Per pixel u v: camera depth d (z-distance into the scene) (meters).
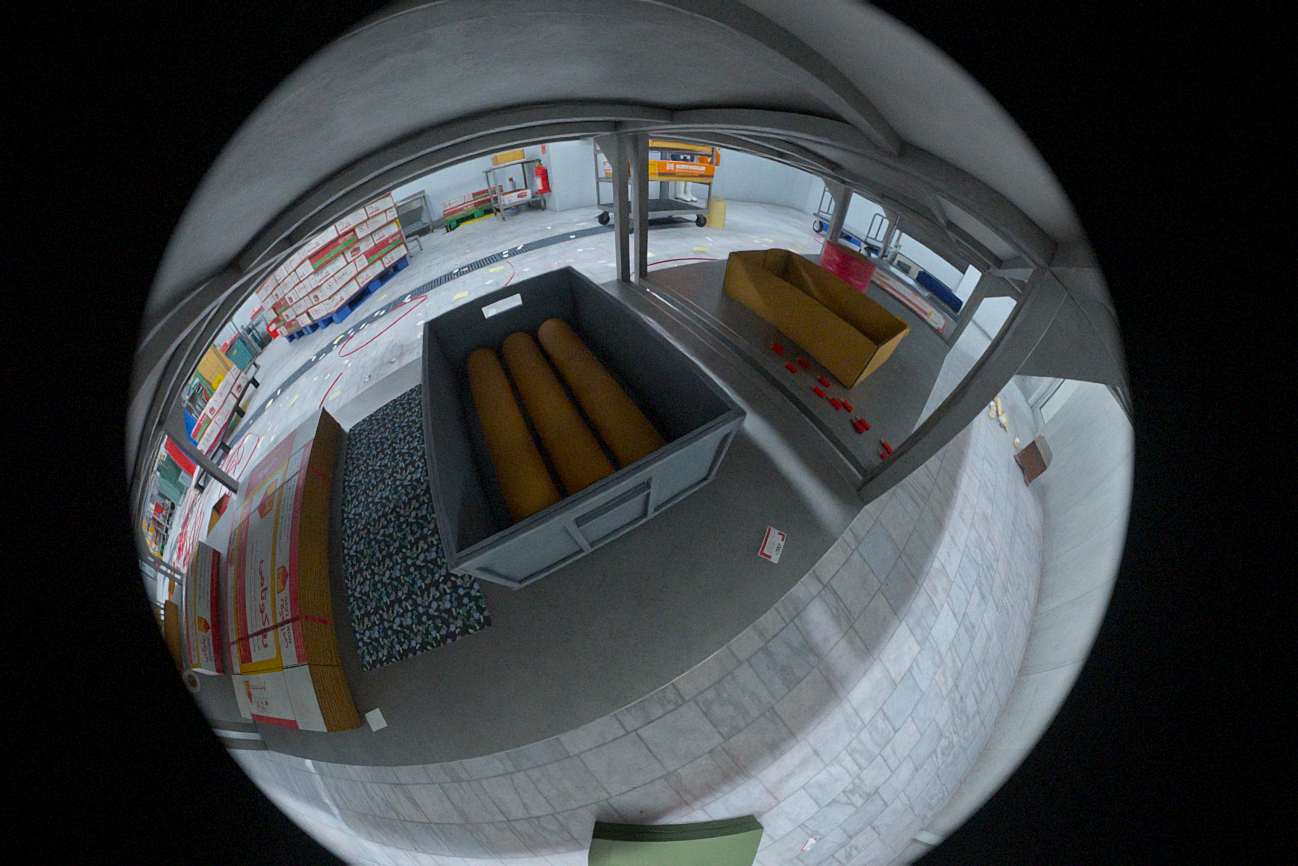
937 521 0.614
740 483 0.508
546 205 3.018
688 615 0.386
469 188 3.598
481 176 3.521
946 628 0.404
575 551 0.424
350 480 0.514
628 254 0.887
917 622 0.452
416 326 1.330
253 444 0.896
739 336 0.765
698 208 2.008
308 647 0.210
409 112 0.104
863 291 1.071
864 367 0.580
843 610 0.527
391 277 2.135
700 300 0.882
